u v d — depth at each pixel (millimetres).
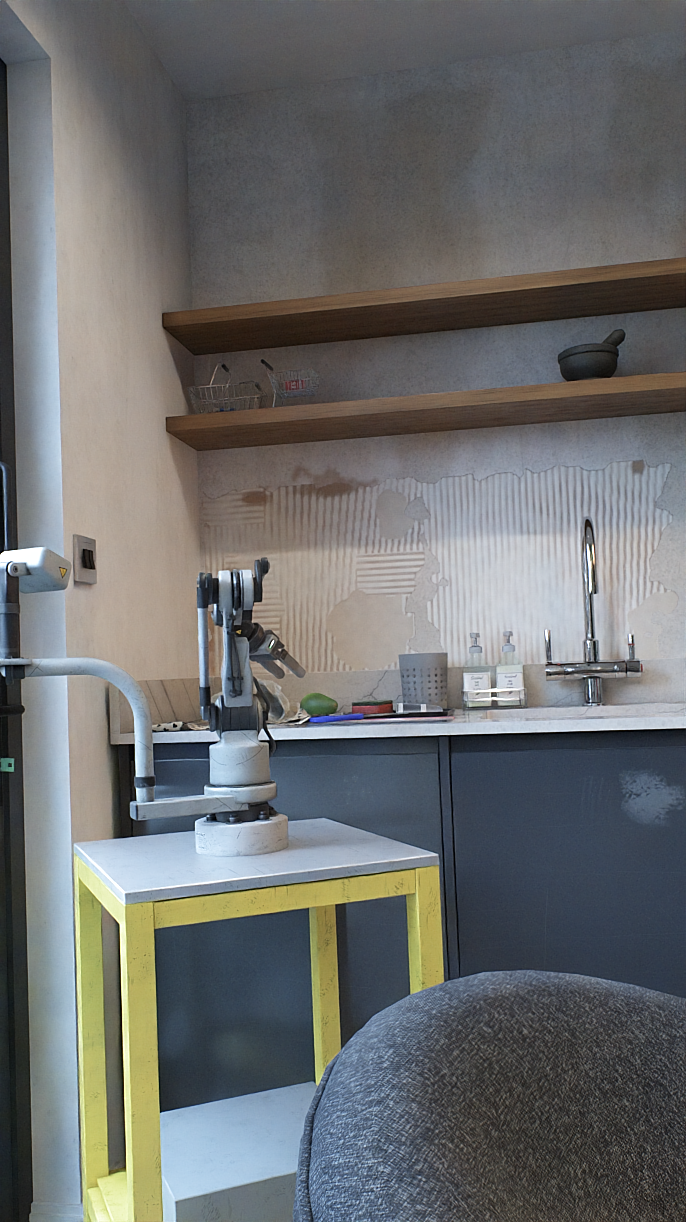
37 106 1887
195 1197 1390
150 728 1512
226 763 1559
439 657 2357
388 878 1446
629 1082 521
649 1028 559
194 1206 1389
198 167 2657
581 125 2484
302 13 2335
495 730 1843
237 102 2646
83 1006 1666
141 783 1498
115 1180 1648
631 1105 511
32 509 1852
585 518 2247
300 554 2559
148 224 2353
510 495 2471
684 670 2362
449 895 1862
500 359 2493
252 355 2607
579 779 1832
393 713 2047
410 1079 414
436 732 1862
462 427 2475
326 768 1915
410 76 2566
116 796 2014
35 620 1841
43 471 1851
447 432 2508
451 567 2489
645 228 2445
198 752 1979
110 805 1983
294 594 2557
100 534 2001
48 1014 1802
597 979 586
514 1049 484
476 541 2482
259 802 1573
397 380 2537
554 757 1842
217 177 2646
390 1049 433
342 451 2553
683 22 2425
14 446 1860
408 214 2551
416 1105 397
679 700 2361
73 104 1976
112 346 2107
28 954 1814
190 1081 1935
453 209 2531
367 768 1902
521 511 2466
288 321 2404
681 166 2437
